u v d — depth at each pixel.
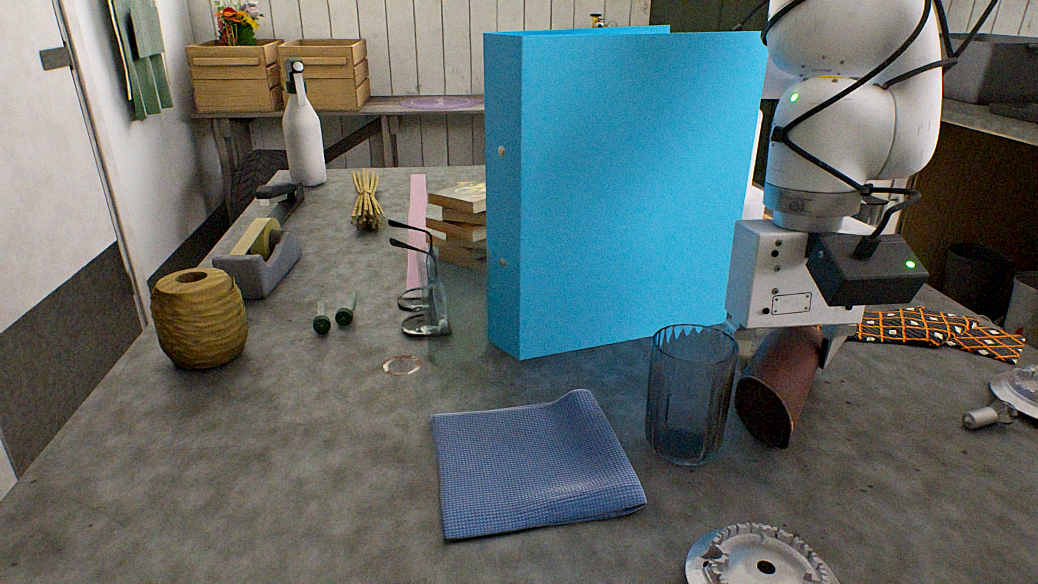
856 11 0.521
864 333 0.737
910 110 0.506
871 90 0.515
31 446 1.852
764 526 0.445
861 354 0.702
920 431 0.579
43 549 0.454
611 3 3.429
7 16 1.837
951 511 0.491
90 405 0.610
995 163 2.368
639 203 0.658
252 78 2.924
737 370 0.671
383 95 3.495
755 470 0.532
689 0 3.569
